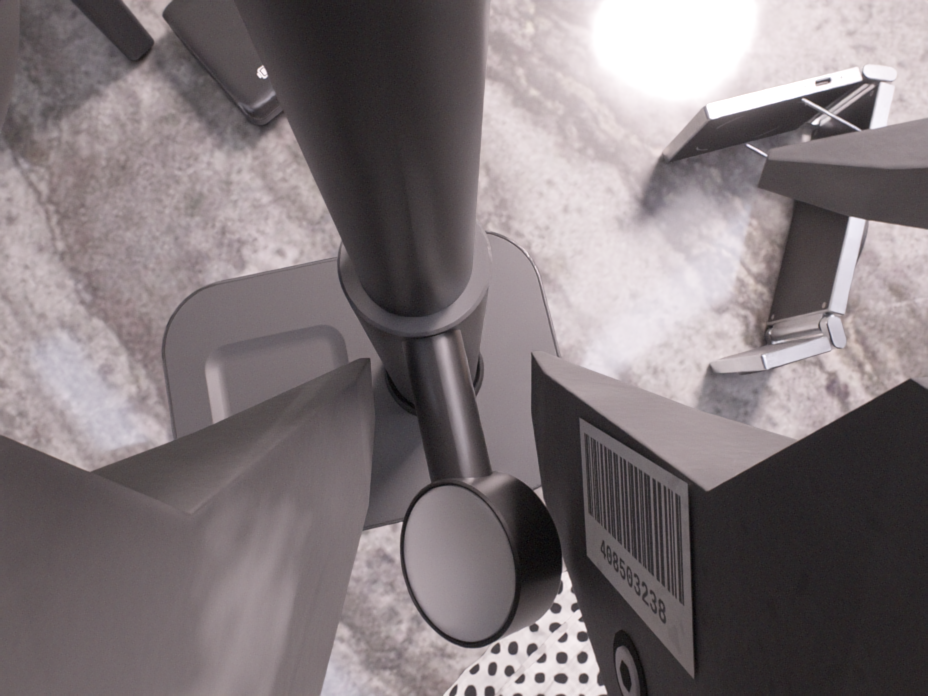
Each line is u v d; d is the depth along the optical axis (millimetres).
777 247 395
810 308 346
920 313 396
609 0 398
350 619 371
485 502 84
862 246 335
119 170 379
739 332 391
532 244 388
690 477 53
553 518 92
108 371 372
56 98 380
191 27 361
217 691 53
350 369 96
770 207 396
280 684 66
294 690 69
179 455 62
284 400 80
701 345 389
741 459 56
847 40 404
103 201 377
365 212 58
